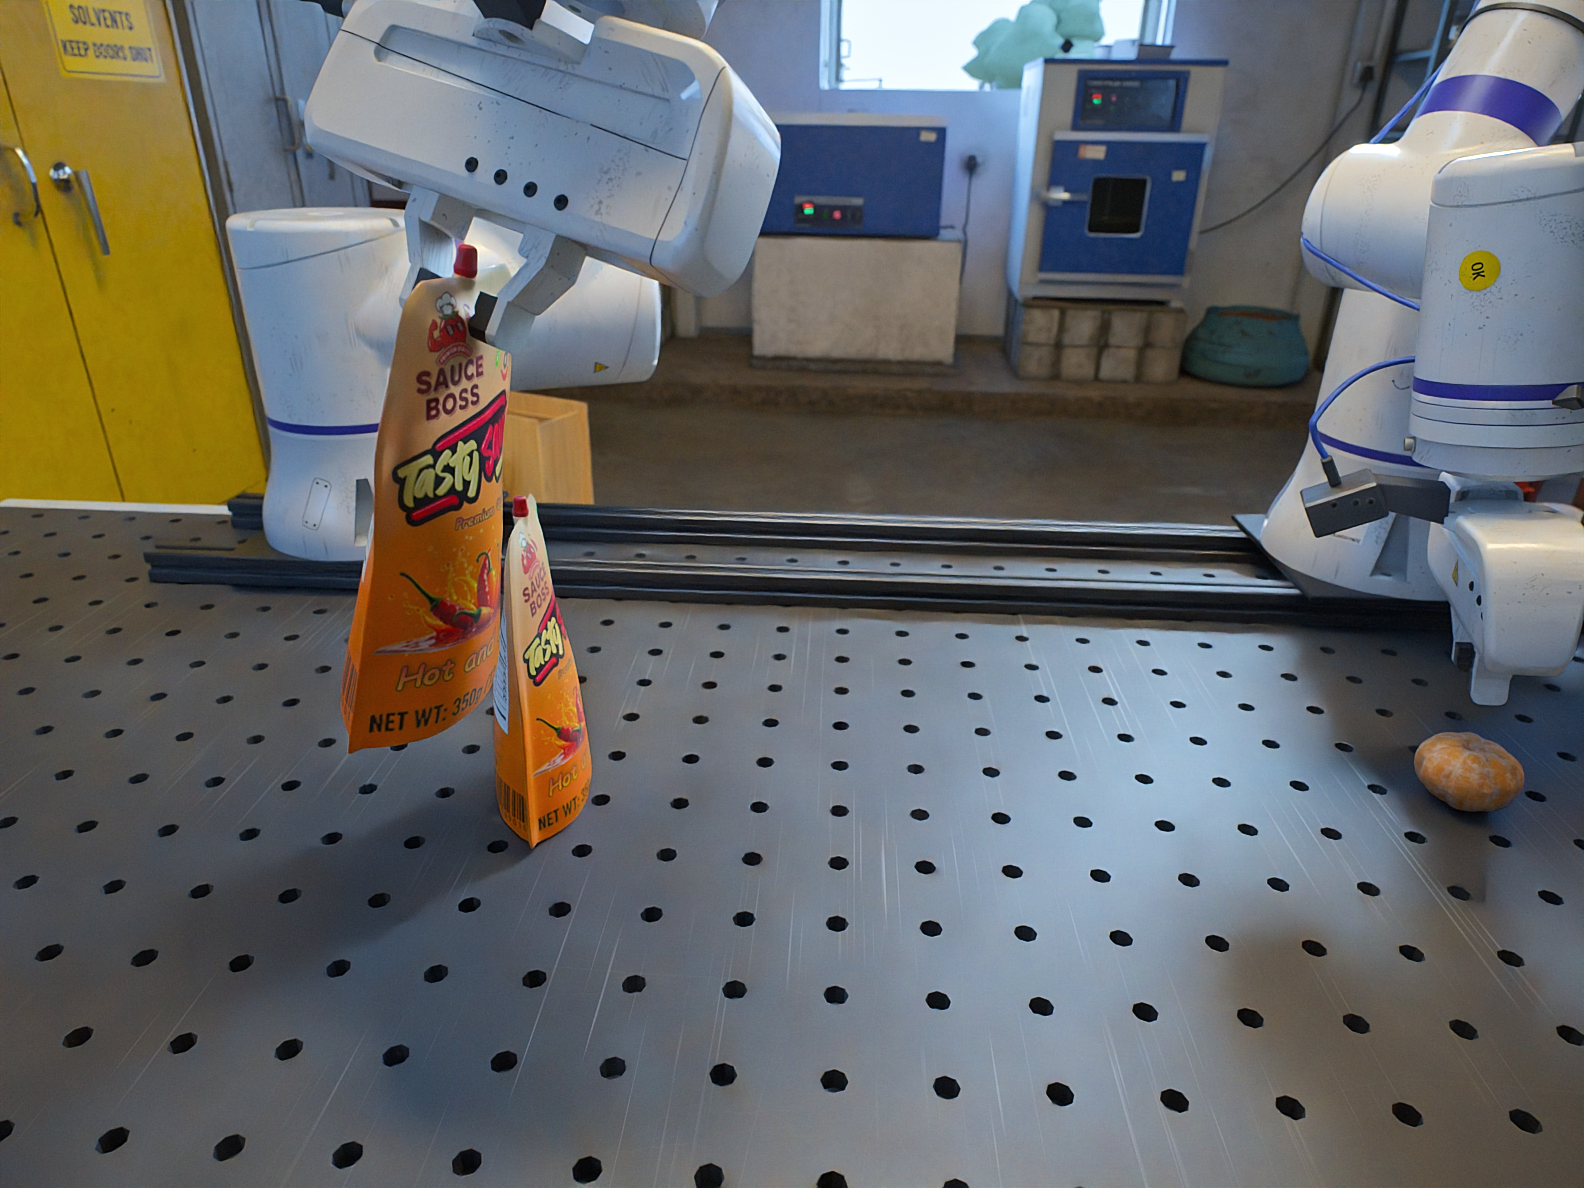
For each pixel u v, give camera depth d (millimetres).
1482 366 543
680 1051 474
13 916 548
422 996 502
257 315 841
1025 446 3799
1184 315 4178
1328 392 887
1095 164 3970
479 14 369
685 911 558
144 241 1845
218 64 2012
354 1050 472
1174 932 549
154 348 1885
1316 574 895
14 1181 412
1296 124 4527
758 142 354
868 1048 478
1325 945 542
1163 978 519
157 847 601
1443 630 887
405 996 502
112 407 1789
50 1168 418
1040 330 4255
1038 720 743
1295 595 880
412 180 389
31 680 774
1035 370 4331
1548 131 665
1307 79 4450
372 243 828
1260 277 4812
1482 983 520
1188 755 704
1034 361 4315
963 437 3896
